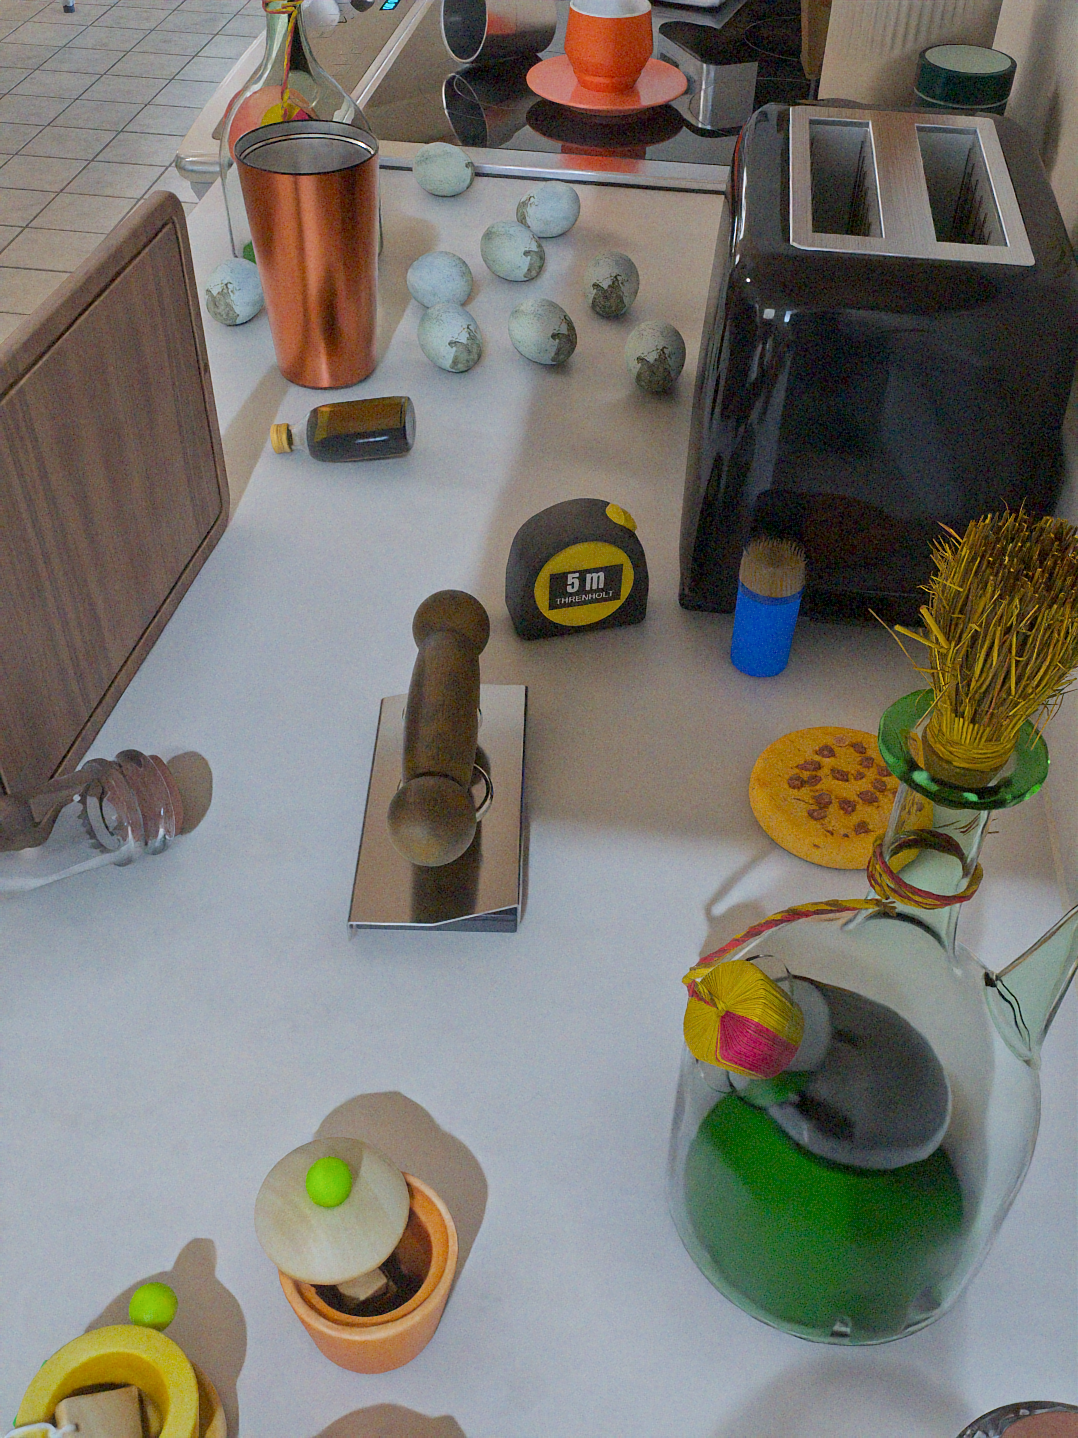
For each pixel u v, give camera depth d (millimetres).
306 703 699
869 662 731
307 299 872
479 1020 563
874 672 726
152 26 4300
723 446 685
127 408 659
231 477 847
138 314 656
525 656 729
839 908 383
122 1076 540
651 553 798
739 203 699
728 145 1224
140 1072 542
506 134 1233
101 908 601
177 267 690
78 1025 557
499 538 806
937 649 323
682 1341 470
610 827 642
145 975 576
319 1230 435
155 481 701
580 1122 530
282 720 690
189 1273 484
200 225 1109
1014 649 309
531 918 602
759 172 712
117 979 574
